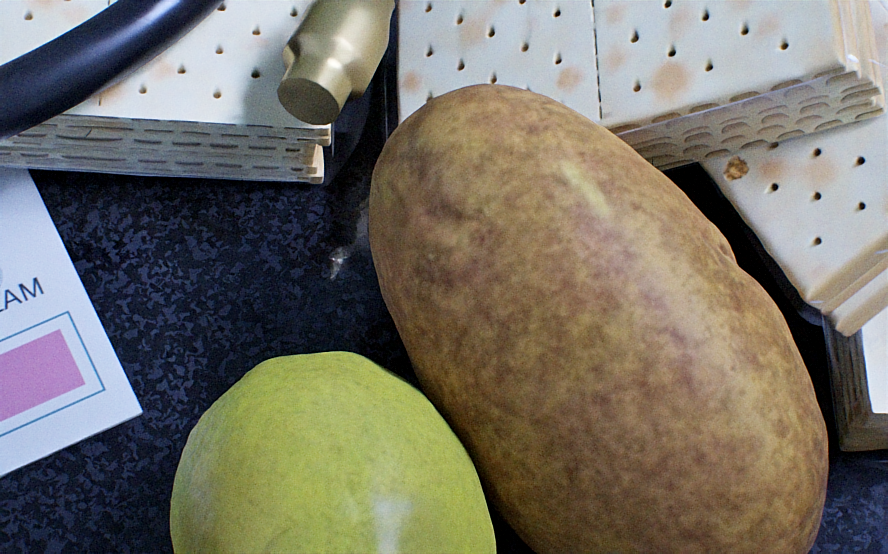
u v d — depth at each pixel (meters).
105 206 0.437
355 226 0.439
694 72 0.384
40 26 0.418
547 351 0.356
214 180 0.441
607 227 0.358
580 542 0.368
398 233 0.373
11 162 0.429
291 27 0.427
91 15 0.421
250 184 0.441
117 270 0.430
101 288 0.428
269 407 0.358
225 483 0.349
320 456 0.345
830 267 0.385
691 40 0.387
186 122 0.415
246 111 0.415
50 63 0.395
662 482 0.355
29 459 0.409
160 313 0.427
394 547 0.339
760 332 0.364
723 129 0.395
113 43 0.399
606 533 0.364
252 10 0.427
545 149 0.364
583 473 0.359
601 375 0.353
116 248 0.432
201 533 0.350
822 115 0.389
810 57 0.371
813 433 0.369
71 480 0.409
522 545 0.410
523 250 0.357
